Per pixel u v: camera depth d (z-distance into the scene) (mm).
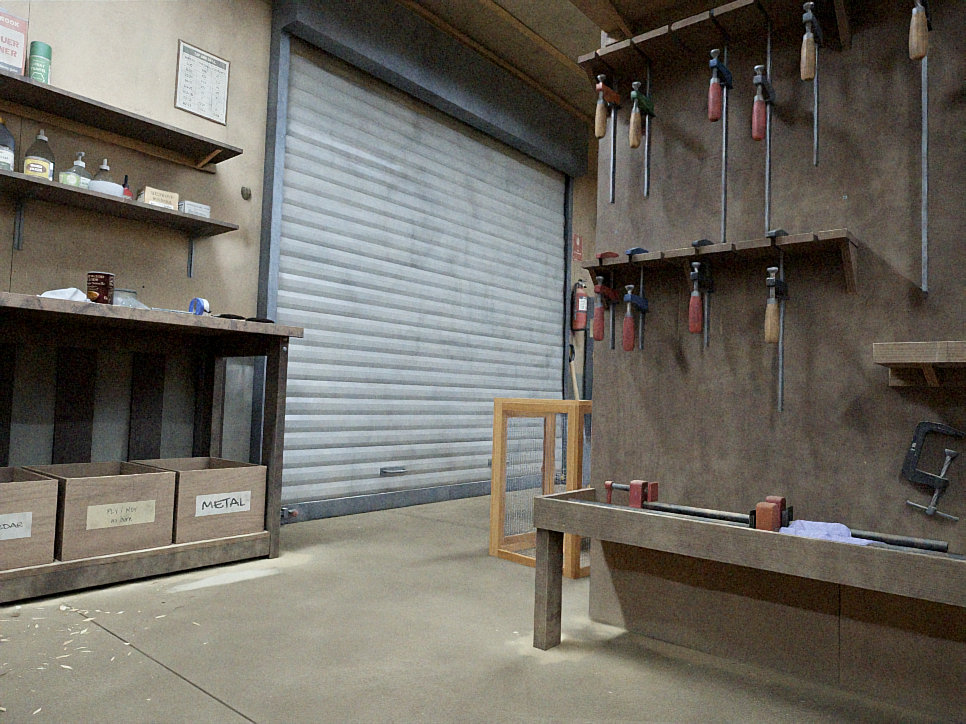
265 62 3109
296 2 3004
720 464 1641
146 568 2094
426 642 1665
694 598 1681
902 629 1394
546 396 4735
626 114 1870
